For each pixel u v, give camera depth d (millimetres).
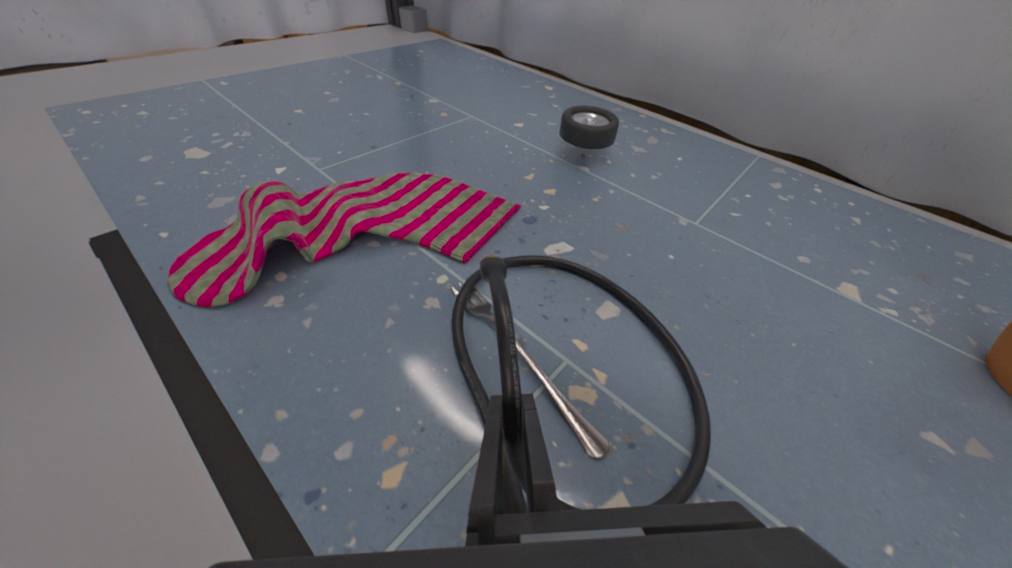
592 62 565
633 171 401
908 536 174
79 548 149
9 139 353
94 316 225
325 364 213
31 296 231
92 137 364
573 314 254
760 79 442
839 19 375
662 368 229
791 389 225
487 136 432
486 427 111
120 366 204
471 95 517
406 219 303
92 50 499
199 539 154
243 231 275
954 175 376
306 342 222
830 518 177
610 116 390
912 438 209
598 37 541
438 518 165
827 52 394
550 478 79
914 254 333
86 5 477
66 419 183
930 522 179
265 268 261
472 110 481
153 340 216
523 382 215
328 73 534
